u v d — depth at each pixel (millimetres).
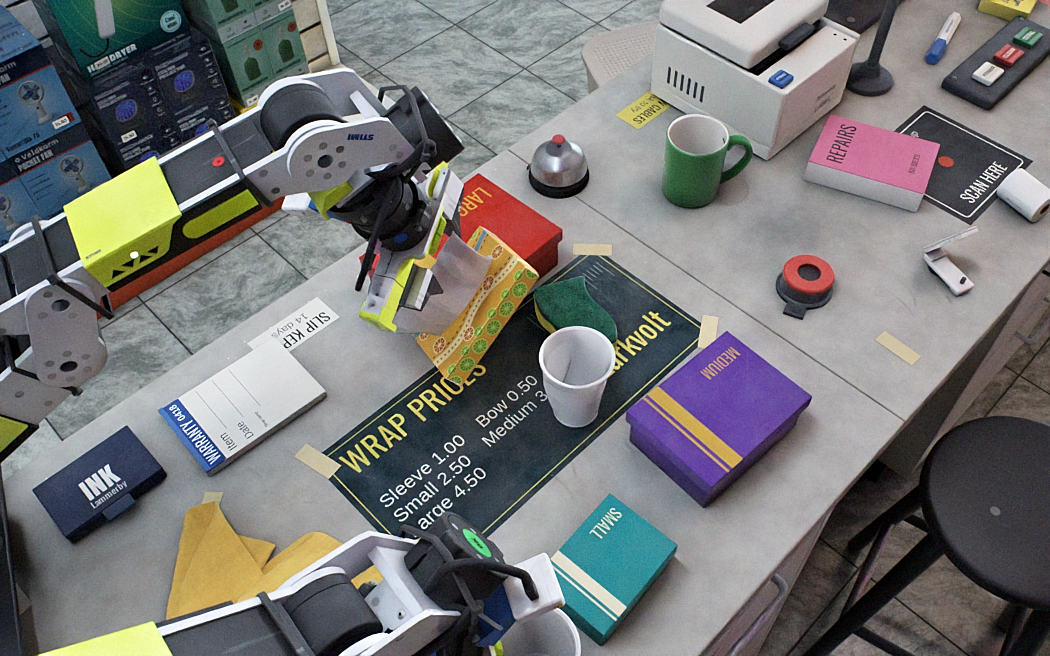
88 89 1951
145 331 2241
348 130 655
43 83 1854
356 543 570
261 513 934
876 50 1301
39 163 1949
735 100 1218
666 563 860
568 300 1068
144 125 2068
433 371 1039
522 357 1050
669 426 923
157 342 2220
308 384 1017
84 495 928
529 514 929
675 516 926
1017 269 1124
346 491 947
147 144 2105
